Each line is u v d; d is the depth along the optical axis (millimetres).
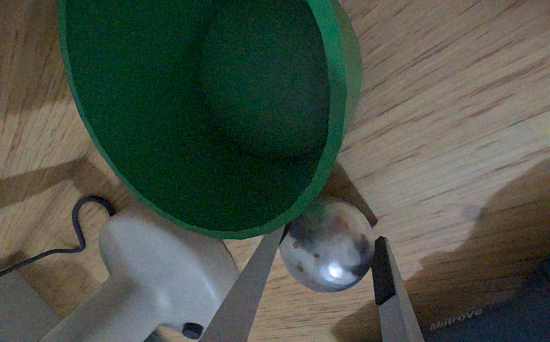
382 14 88
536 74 80
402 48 90
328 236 94
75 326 133
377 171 112
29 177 172
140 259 160
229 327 55
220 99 124
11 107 104
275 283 172
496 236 104
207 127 124
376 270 105
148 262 158
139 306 152
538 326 85
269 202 83
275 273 168
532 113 84
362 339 161
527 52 78
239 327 56
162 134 102
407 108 97
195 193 95
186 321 173
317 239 94
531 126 85
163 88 104
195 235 162
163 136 102
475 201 102
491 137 91
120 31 79
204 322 173
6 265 404
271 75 109
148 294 157
